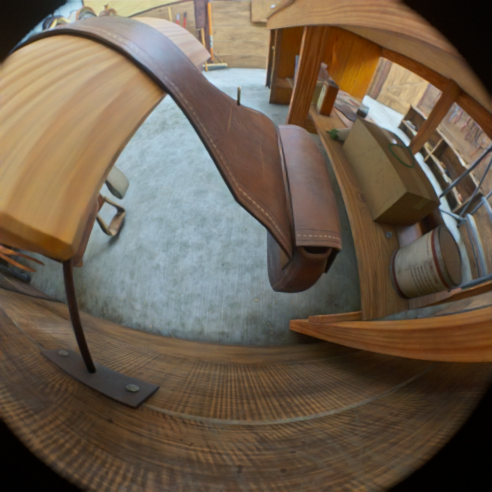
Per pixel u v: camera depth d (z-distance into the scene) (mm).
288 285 249
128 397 126
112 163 62
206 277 688
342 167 532
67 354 156
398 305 340
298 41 659
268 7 810
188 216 796
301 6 170
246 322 619
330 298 643
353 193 485
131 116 60
